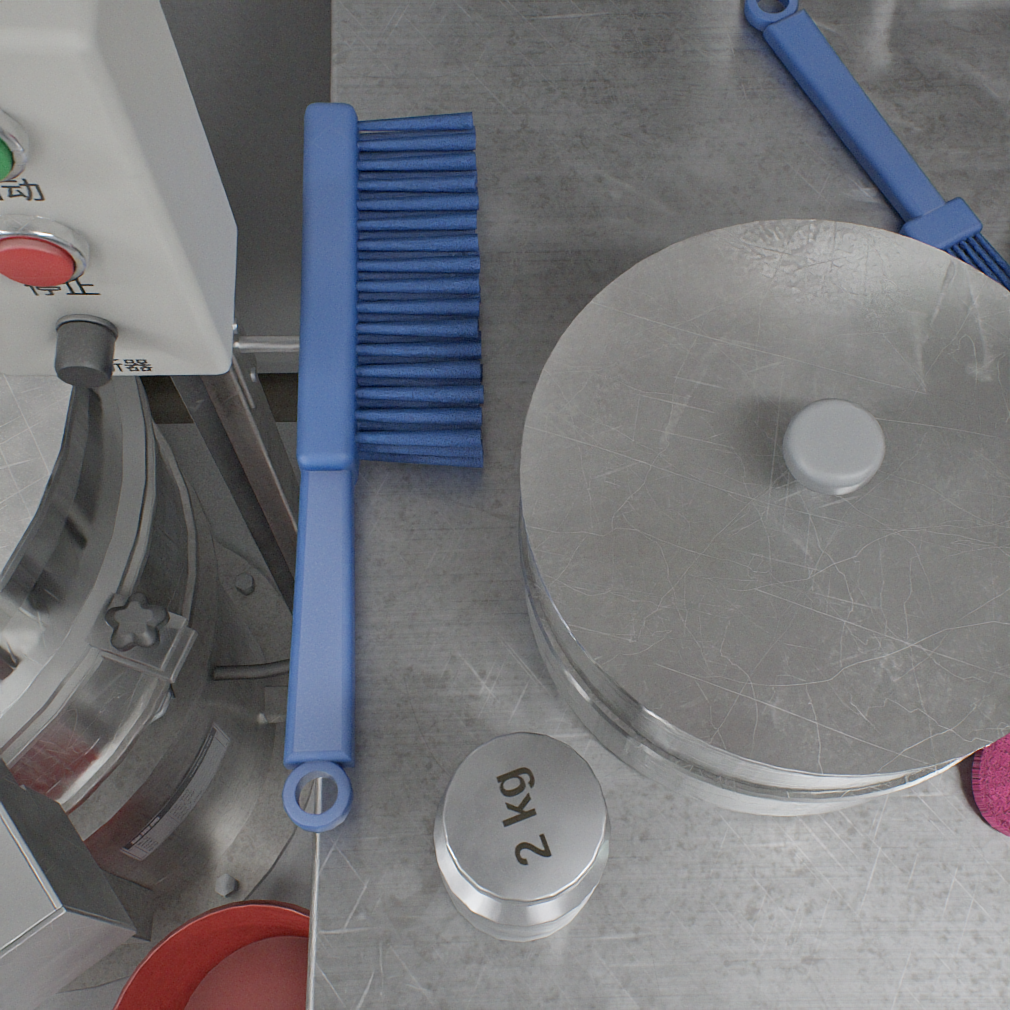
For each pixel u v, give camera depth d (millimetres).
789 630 434
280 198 1143
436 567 555
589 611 436
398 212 598
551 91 646
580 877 407
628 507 449
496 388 587
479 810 414
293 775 498
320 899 505
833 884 512
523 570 496
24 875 594
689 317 477
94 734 801
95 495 692
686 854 514
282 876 1281
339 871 509
